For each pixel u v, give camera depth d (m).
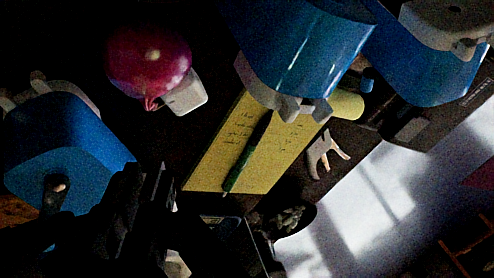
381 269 4.467
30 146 0.281
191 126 0.416
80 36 0.304
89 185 0.314
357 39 0.251
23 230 0.440
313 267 3.635
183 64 0.292
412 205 3.400
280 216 0.843
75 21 0.294
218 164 0.466
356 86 0.465
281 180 0.781
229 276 0.170
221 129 0.425
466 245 4.278
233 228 0.574
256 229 0.893
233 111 0.411
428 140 0.555
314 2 0.232
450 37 0.286
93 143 0.303
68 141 0.281
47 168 0.286
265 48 0.258
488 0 0.304
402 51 0.326
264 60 0.260
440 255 4.654
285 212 0.831
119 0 0.294
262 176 0.517
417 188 3.173
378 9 0.339
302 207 0.852
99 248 0.187
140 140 0.404
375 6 0.342
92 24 0.300
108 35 0.278
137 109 0.374
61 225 0.197
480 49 0.304
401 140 0.518
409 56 0.320
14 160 0.278
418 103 0.338
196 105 0.350
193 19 0.327
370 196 2.967
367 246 3.745
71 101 0.310
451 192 3.507
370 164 2.610
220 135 0.431
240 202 0.559
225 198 0.538
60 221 0.198
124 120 0.378
